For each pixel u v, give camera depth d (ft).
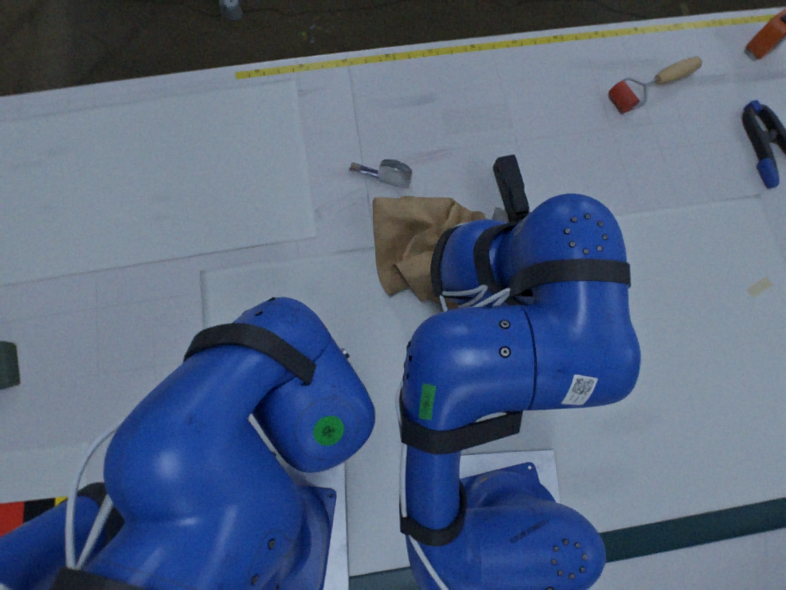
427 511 1.350
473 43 3.110
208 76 3.018
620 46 3.124
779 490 2.443
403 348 2.601
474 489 2.156
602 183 2.870
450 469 1.319
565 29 3.151
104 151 2.874
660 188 2.868
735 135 2.970
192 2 6.632
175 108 2.954
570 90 3.032
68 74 6.312
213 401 0.946
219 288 2.670
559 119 2.977
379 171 2.749
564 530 1.502
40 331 2.597
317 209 2.800
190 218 2.772
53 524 1.221
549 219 1.310
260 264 2.709
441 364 1.223
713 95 3.042
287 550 1.018
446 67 3.060
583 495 2.426
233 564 0.891
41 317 2.616
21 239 2.726
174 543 0.860
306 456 1.153
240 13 6.518
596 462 2.467
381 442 2.478
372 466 2.447
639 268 2.736
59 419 2.482
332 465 1.189
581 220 1.280
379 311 2.651
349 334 2.616
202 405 0.935
